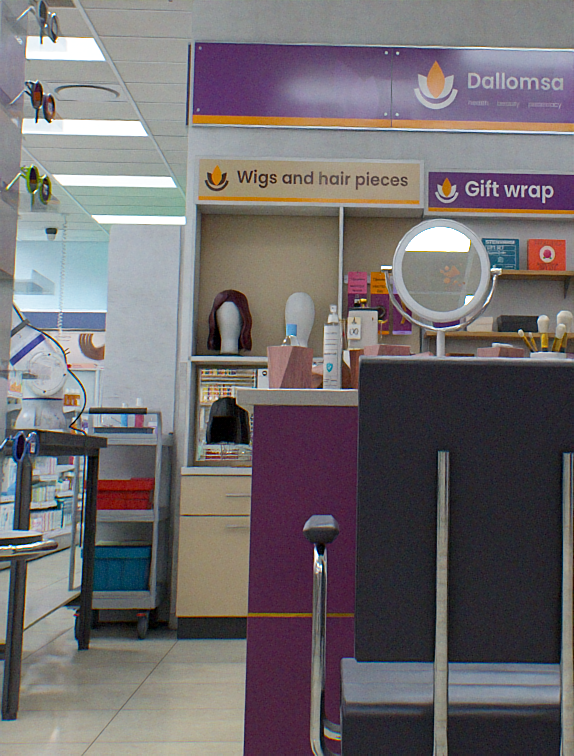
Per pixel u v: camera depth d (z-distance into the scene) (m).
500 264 7.761
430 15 8.122
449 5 8.137
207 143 7.946
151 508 7.597
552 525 2.118
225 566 7.165
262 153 7.952
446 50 8.074
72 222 17.219
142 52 9.999
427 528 2.109
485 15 8.138
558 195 7.866
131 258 7.993
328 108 7.990
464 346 7.800
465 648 2.106
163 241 8.016
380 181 7.617
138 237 8.013
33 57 10.140
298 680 2.964
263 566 2.996
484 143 8.021
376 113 7.998
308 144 7.972
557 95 8.064
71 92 10.952
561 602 2.098
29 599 6.406
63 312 17.969
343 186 7.604
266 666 2.965
